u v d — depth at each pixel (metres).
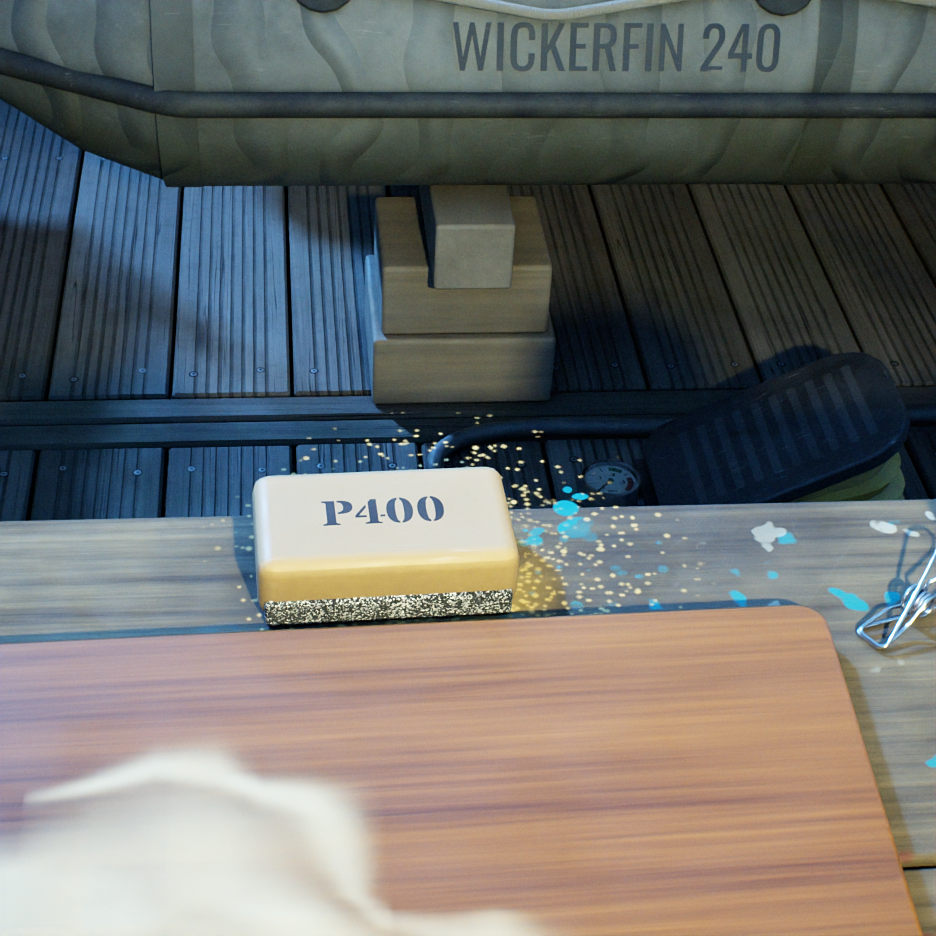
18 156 2.641
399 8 1.812
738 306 2.422
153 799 0.631
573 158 1.938
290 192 2.600
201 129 1.855
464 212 2.032
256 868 0.609
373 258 2.287
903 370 2.322
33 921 0.586
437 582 0.720
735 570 0.765
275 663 0.687
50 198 2.551
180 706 0.667
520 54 1.839
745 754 0.662
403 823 0.628
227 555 0.756
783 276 2.488
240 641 0.695
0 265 2.406
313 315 2.351
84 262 2.422
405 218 2.182
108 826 0.620
